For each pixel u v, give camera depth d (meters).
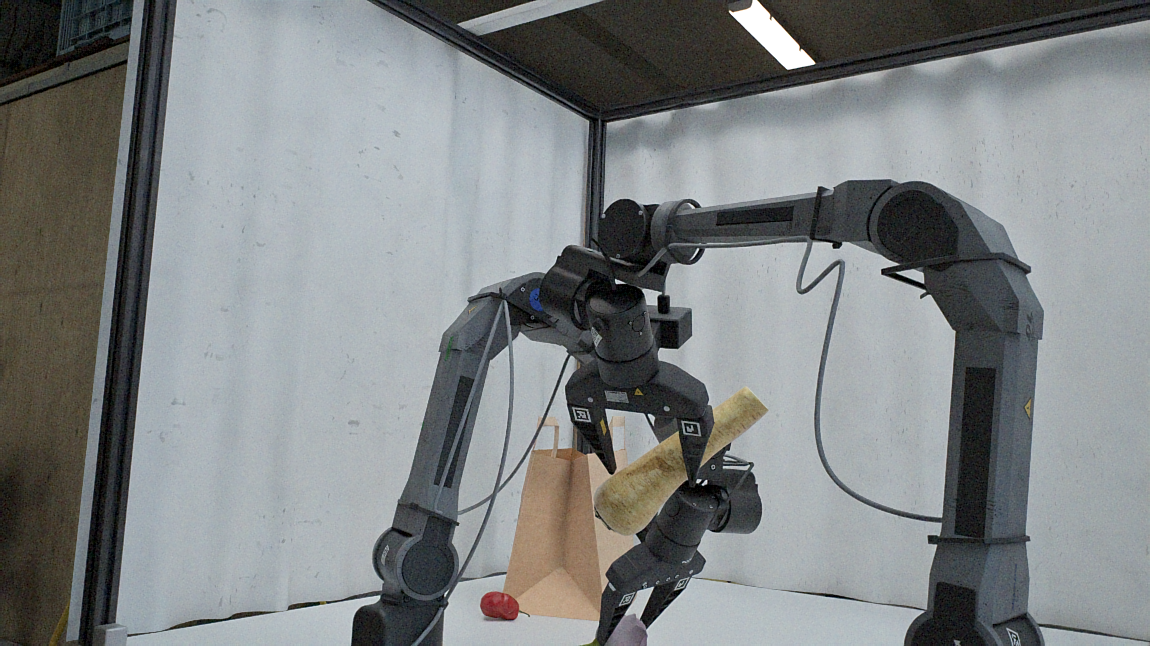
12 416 4.240
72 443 3.923
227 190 1.330
